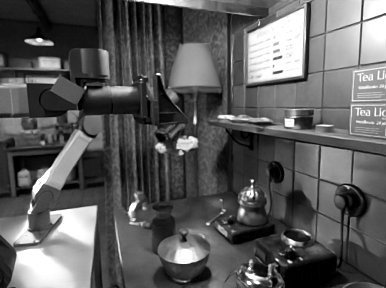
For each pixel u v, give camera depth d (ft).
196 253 1.924
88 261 2.136
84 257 2.194
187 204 3.549
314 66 2.385
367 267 2.012
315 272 1.910
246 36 3.318
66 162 2.721
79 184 14.362
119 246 2.515
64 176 2.716
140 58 5.742
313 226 2.510
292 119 2.192
